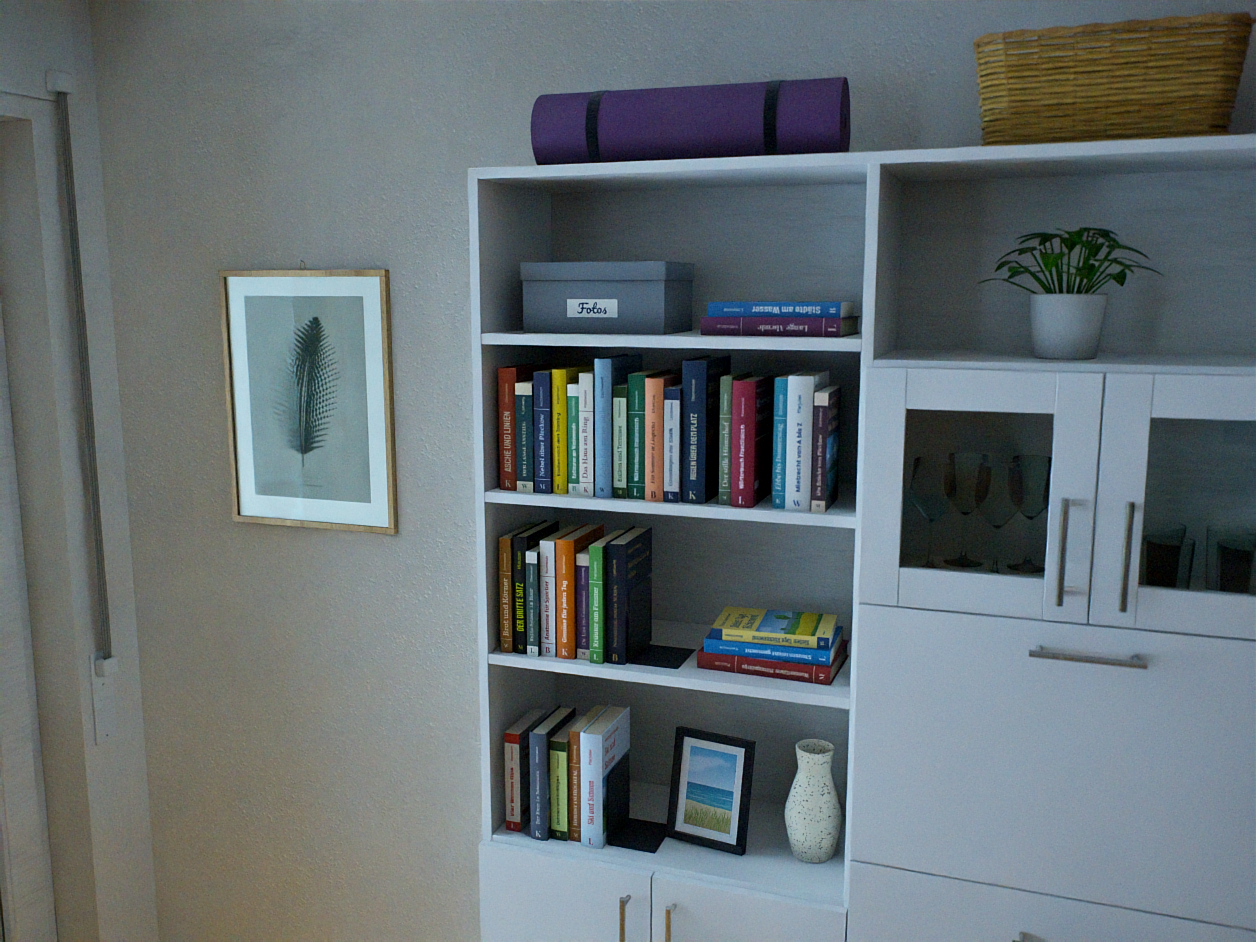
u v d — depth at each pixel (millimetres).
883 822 1764
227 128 2396
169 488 2600
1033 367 1605
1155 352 1821
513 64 2152
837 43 1942
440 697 2431
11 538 2487
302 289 2379
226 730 2652
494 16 2151
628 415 1857
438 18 2191
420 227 2274
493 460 1970
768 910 1856
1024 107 1588
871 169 1640
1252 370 1511
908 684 1717
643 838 2030
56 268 2425
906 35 1902
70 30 2417
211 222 2447
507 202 1967
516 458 1933
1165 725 1598
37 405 2462
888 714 1735
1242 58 1508
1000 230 1874
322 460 2428
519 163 2179
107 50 2472
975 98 1880
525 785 2066
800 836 1931
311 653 2532
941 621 1685
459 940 2512
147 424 2594
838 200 1957
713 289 2058
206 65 2390
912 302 1940
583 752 1976
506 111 2172
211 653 2632
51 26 2371
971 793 1709
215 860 2726
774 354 2037
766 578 2107
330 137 2314
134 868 2740
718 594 2145
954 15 1872
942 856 1740
